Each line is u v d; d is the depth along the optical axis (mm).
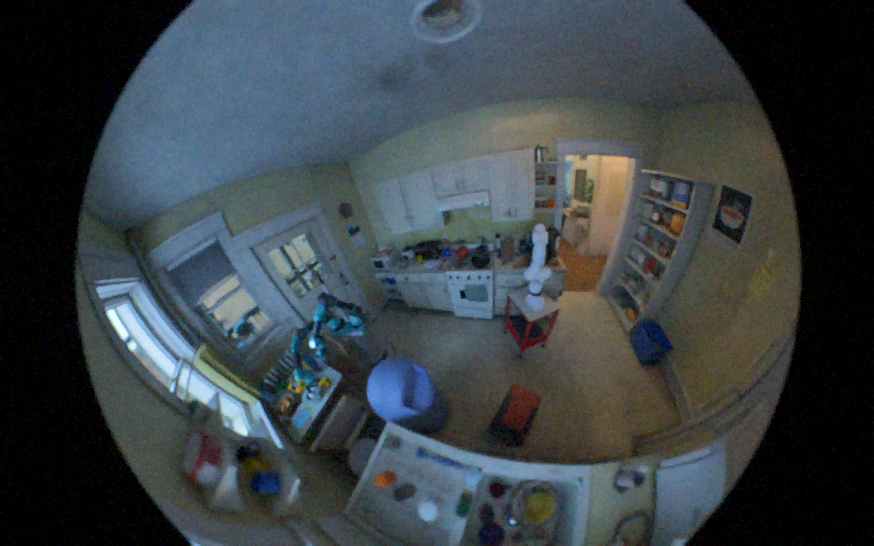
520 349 1584
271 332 1249
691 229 485
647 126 623
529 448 874
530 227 1884
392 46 385
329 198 1920
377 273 2797
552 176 1398
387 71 565
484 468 443
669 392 547
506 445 956
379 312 2956
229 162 556
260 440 311
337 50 305
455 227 2256
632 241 1323
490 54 506
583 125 1002
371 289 2791
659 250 892
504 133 1373
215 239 728
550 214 1696
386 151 1879
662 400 552
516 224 1933
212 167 449
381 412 733
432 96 973
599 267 2478
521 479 426
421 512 273
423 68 605
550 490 320
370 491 387
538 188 1587
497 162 1354
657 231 989
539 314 1292
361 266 2570
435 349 2050
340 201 2102
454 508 316
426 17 234
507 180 1422
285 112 528
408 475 428
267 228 1196
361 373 1896
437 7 187
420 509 284
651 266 1087
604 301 1844
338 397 1209
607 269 1762
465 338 2096
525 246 1895
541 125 1186
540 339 1564
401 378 825
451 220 2212
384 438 621
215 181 587
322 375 1176
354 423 890
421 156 1807
